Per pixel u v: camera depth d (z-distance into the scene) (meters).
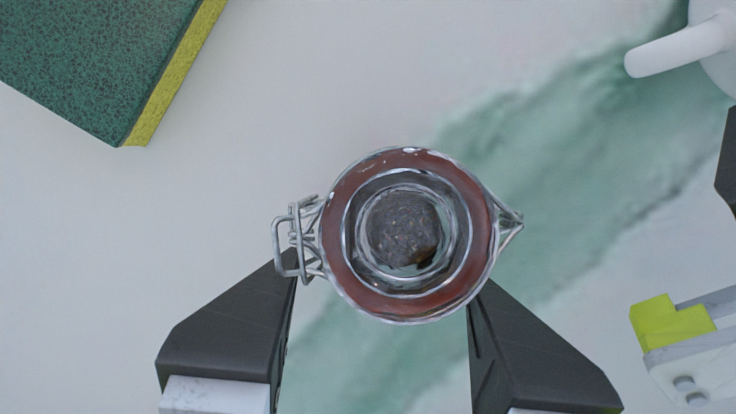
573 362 0.125
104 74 0.189
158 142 0.223
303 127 0.223
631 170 0.227
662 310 0.161
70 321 0.233
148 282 0.231
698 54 0.162
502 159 0.226
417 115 0.223
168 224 0.228
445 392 0.239
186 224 0.228
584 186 0.228
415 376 0.238
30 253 0.229
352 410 0.240
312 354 0.236
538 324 0.139
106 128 0.192
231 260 0.230
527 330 0.136
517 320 0.140
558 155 0.226
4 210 0.226
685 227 0.230
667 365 0.144
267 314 0.128
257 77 0.220
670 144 0.226
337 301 0.233
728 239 0.231
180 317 0.233
